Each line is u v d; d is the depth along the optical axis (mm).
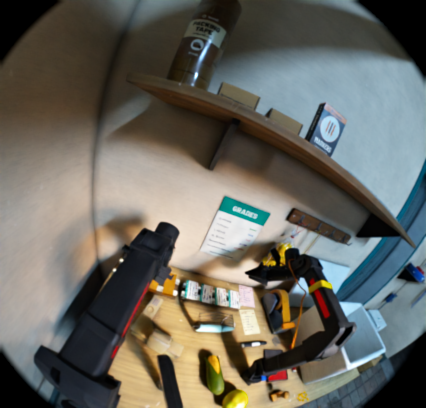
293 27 275
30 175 246
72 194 450
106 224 660
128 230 667
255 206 583
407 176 448
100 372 79
